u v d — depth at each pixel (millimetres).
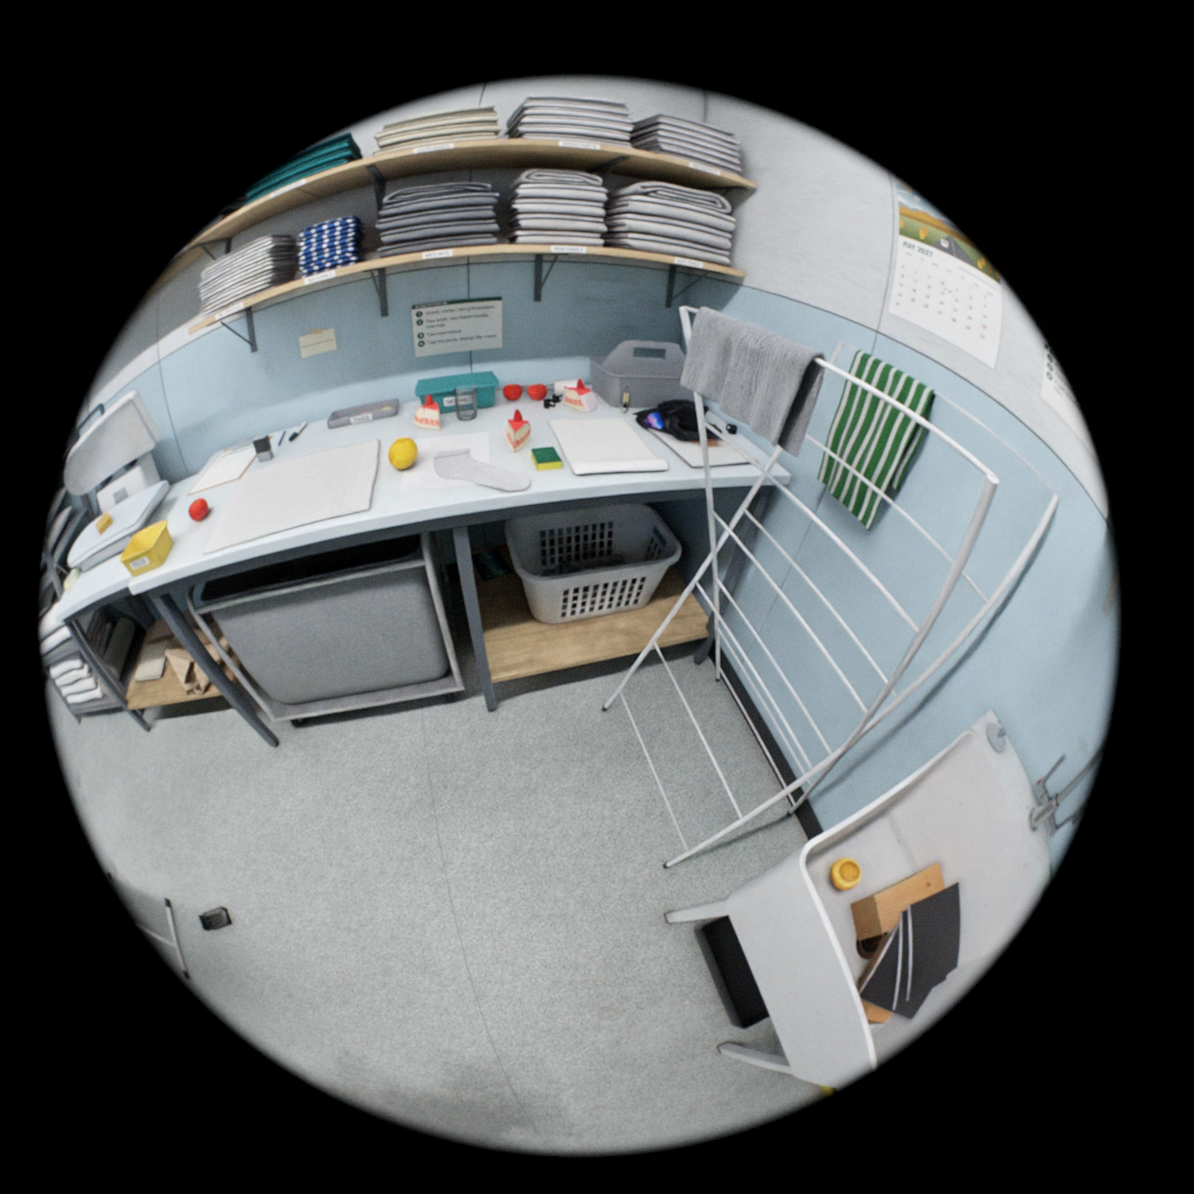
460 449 1025
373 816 1206
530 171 684
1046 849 322
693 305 1285
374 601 1080
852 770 1017
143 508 808
